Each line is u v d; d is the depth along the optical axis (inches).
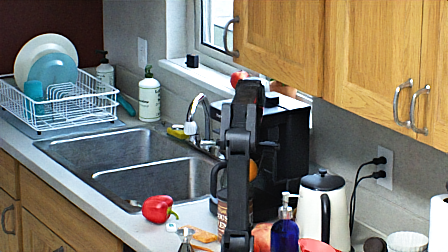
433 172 132.16
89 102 180.64
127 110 182.87
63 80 183.98
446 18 106.58
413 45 110.42
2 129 175.38
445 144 108.49
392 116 114.49
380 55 114.86
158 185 163.20
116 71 195.28
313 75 124.75
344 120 145.00
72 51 186.47
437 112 109.04
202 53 179.39
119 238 144.51
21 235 174.40
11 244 177.56
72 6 195.69
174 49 182.00
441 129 108.68
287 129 142.04
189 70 176.14
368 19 115.68
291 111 141.49
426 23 108.46
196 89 175.13
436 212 122.60
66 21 195.75
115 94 177.86
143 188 162.08
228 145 123.10
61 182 154.77
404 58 111.78
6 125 177.23
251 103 121.78
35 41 182.55
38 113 177.43
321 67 124.26
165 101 182.04
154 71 185.71
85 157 172.88
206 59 178.59
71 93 190.35
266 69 132.30
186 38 182.58
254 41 134.13
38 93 176.95
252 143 120.95
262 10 131.45
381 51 114.64
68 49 185.88
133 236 138.31
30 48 182.45
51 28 194.67
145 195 162.42
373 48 115.63
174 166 163.98
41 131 174.40
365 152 142.28
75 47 197.64
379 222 140.33
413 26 110.06
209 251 133.15
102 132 174.54
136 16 188.44
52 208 160.88
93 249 150.89
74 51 186.73
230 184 122.45
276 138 141.30
